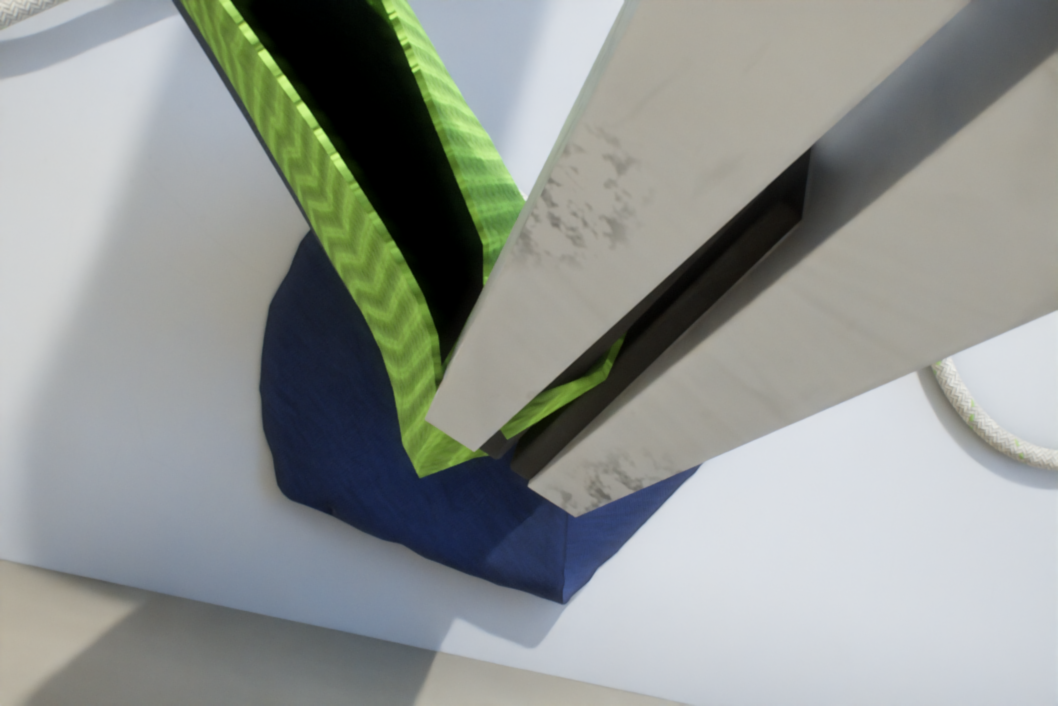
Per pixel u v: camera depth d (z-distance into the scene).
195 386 0.335
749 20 0.071
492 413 0.100
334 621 0.350
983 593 0.374
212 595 0.345
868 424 0.360
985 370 0.362
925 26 0.068
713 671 0.367
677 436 0.096
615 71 0.076
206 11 0.117
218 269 0.330
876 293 0.081
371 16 0.135
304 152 0.113
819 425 0.359
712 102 0.075
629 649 0.363
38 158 0.320
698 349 0.089
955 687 0.378
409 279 0.104
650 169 0.080
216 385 0.335
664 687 0.366
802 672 0.371
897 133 0.080
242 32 0.109
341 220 0.113
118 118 0.321
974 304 0.080
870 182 0.079
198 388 0.335
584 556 0.354
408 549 0.350
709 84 0.075
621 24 0.082
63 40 0.316
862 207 0.078
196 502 0.340
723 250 0.089
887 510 0.366
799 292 0.083
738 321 0.086
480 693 0.337
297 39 0.158
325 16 0.146
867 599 0.370
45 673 0.285
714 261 0.089
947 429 0.364
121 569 0.340
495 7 0.328
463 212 0.135
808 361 0.087
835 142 0.089
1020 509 0.371
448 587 0.353
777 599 0.366
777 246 0.087
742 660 0.368
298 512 0.344
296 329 0.333
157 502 0.339
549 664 0.361
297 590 0.348
